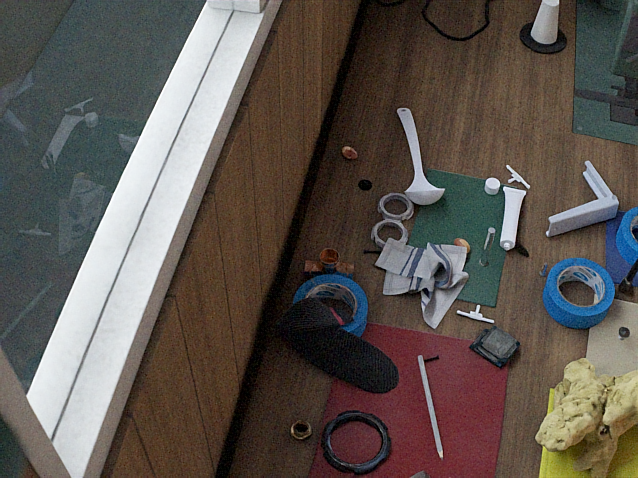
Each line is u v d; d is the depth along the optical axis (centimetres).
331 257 150.2
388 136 170.8
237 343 131.8
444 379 140.5
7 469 26.2
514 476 130.6
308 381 140.4
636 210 155.6
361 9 199.8
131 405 87.9
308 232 157.4
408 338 144.9
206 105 105.9
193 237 100.1
